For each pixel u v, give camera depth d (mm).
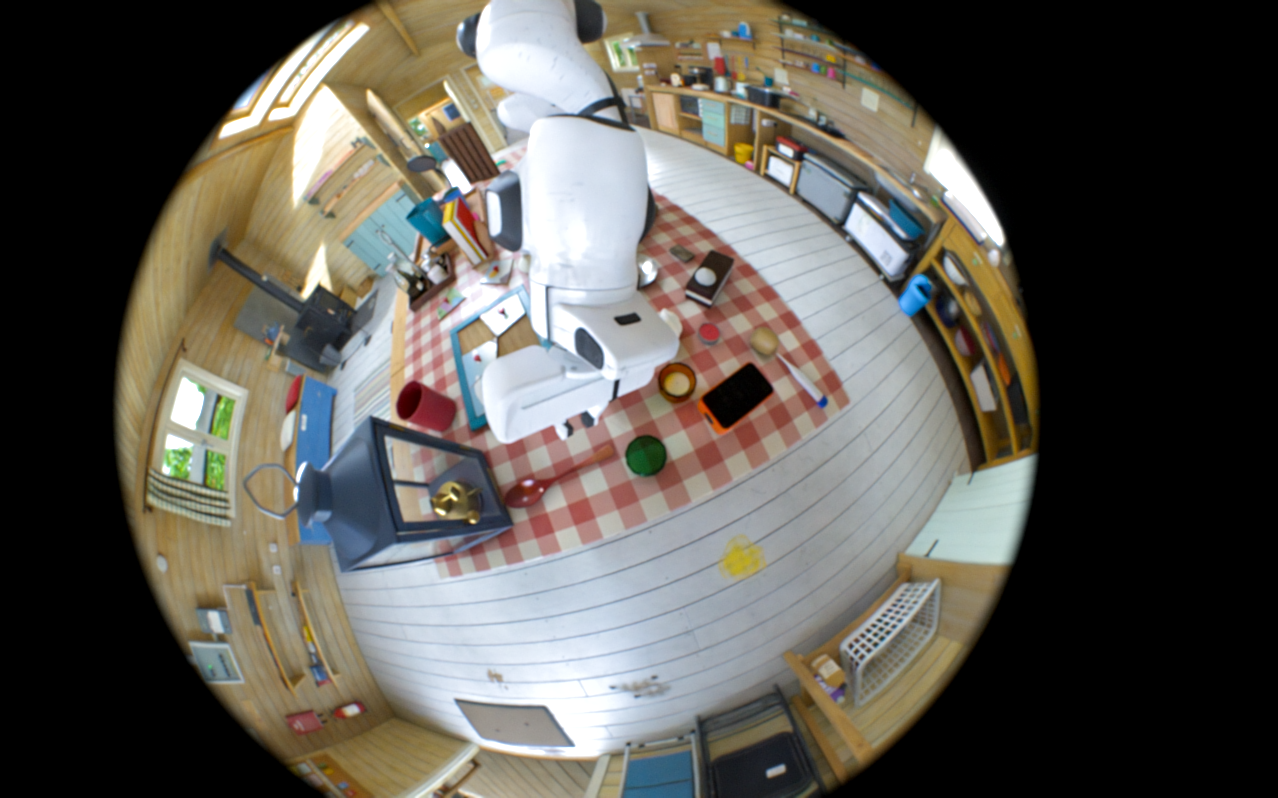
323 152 857
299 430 1471
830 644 467
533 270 176
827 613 607
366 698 798
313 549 1367
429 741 637
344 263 2207
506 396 207
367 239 1922
